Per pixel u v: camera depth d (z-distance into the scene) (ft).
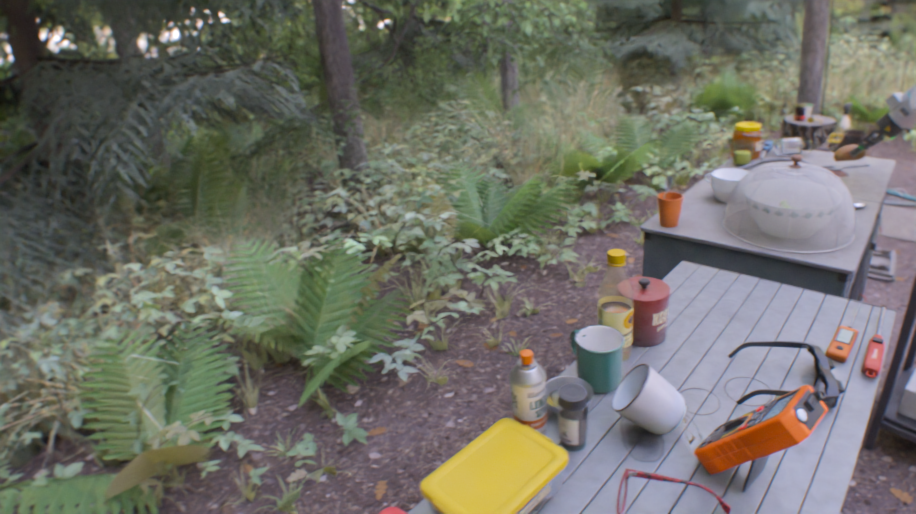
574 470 2.583
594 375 3.006
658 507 2.323
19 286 8.077
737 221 4.519
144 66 9.487
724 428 2.452
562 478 2.539
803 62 13.483
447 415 6.857
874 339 3.033
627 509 2.345
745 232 4.441
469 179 11.936
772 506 2.237
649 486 2.434
